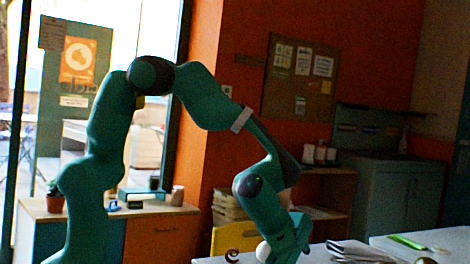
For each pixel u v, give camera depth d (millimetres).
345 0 3823
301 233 1263
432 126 4319
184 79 1206
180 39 3452
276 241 1153
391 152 4355
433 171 4024
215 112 1199
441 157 4233
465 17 4123
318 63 3729
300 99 3659
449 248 2036
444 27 4275
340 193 3769
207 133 3235
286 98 3588
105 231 1315
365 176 3630
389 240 2043
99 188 1246
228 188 3349
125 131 1280
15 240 2944
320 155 3603
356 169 3703
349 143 4061
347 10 3852
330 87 3845
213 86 1213
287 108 3608
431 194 4056
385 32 4165
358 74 4039
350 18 3885
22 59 2857
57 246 2678
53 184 2726
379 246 2012
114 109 1238
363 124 4132
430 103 4347
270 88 3484
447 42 4245
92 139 1271
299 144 3753
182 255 3178
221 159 3334
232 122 1209
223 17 3178
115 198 3224
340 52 3844
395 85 4353
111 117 1241
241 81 3339
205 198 3302
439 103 4276
